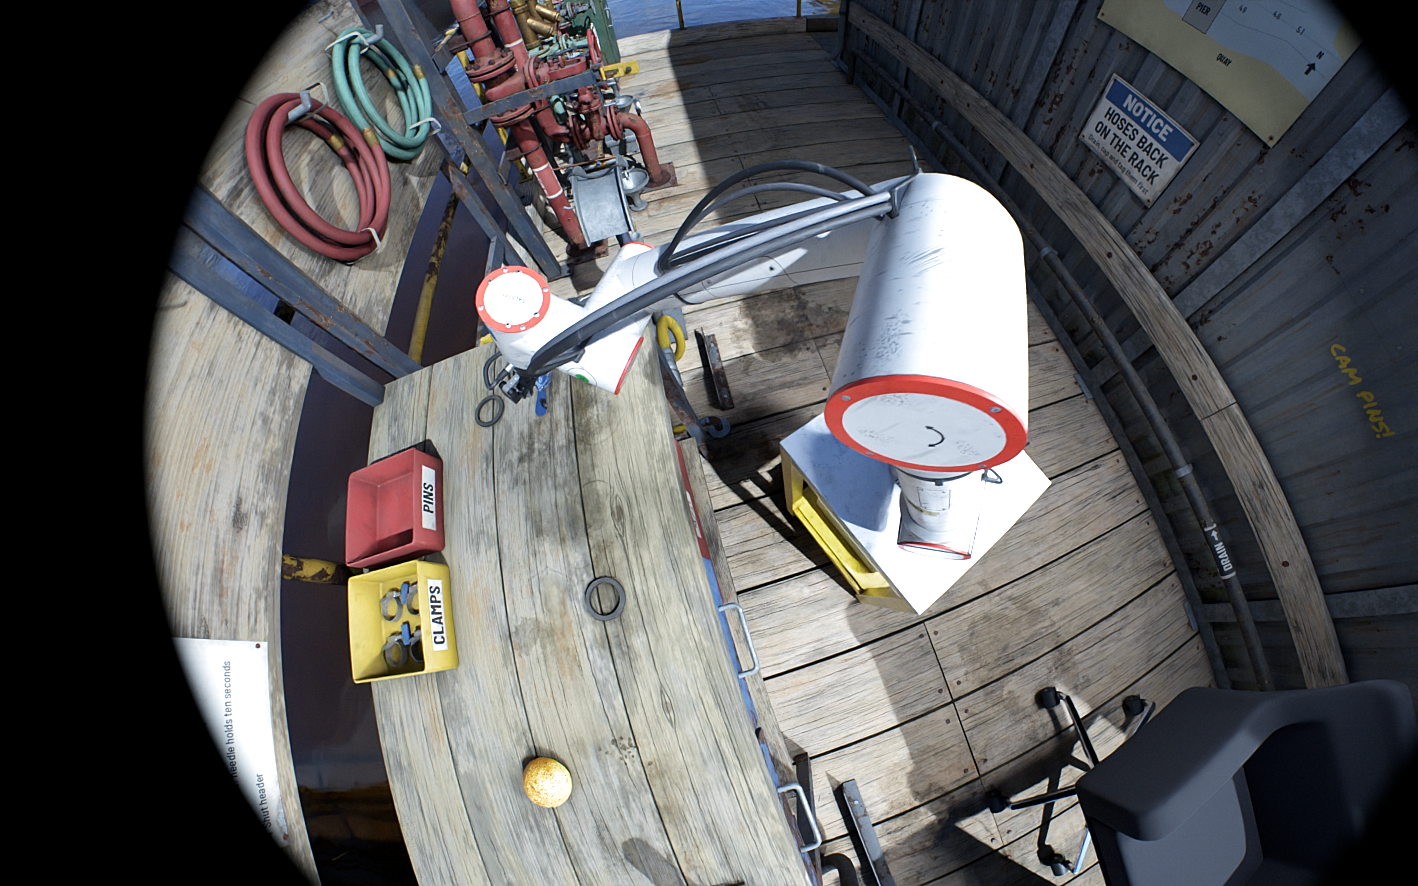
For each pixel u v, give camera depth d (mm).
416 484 500
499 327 350
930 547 557
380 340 639
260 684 247
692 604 536
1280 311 854
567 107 2546
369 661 413
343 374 515
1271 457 988
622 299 188
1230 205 884
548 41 1587
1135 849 574
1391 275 517
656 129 2383
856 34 2476
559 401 636
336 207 505
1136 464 1585
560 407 632
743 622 649
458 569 519
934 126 2030
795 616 1339
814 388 1669
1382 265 531
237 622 245
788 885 396
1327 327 723
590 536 559
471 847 361
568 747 445
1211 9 630
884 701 1245
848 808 1101
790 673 1267
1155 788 571
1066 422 1688
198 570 213
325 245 449
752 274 363
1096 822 657
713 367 1671
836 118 2517
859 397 202
